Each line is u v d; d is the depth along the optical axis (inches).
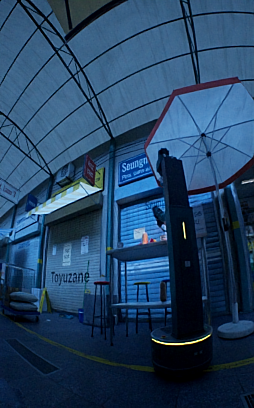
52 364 38.45
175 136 83.20
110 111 164.10
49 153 206.36
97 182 175.65
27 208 193.55
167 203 48.99
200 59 110.76
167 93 143.48
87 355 51.34
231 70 108.68
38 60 100.71
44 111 156.15
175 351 33.75
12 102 128.65
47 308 151.91
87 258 162.42
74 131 182.93
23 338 54.01
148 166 150.83
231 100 56.23
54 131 181.11
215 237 114.54
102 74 131.88
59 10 27.44
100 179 174.75
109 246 143.79
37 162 217.52
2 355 31.64
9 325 66.17
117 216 155.92
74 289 160.36
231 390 21.81
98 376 36.39
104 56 116.48
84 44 102.68
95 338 75.75
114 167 175.18
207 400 21.76
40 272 187.30
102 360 47.82
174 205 46.75
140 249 71.27
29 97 133.88
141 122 168.99
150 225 141.27
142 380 34.69
